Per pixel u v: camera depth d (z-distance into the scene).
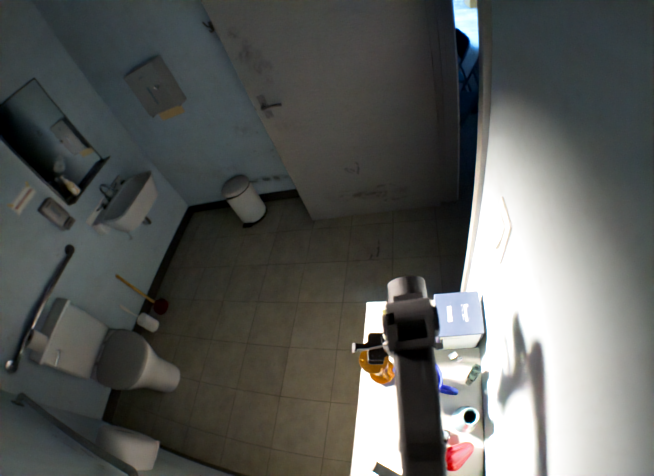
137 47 1.514
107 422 1.629
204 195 2.680
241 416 1.566
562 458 0.215
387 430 0.683
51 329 1.329
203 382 1.761
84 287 1.717
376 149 1.738
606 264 0.178
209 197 2.696
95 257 1.826
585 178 0.201
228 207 2.779
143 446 0.921
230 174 2.422
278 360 1.730
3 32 1.023
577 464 0.184
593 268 0.198
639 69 0.110
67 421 1.153
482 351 0.707
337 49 1.269
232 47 1.278
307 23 1.174
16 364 1.132
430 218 2.036
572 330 0.234
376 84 1.401
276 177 2.397
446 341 0.705
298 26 1.187
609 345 0.169
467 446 0.574
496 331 0.559
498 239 0.494
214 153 2.244
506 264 0.480
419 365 0.334
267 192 2.556
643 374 0.125
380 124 1.595
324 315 1.831
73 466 0.621
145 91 1.662
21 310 1.262
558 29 0.187
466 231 1.888
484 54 0.394
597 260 0.191
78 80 1.623
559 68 0.206
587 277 0.208
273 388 1.628
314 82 1.423
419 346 0.341
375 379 0.766
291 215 2.450
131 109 1.922
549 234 0.289
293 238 2.290
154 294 2.343
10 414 0.767
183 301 2.233
